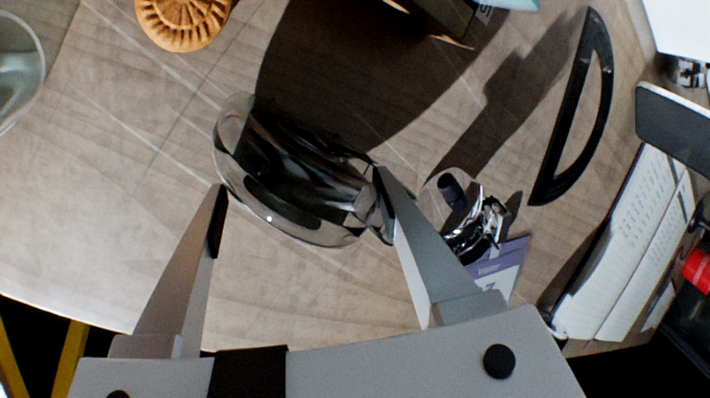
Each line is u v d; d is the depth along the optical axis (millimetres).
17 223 139
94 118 142
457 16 150
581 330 442
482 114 229
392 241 177
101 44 132
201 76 157
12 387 263
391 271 252
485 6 153
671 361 1759
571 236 340
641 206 378
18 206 137
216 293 205
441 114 217
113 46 134
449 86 211
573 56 243
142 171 161
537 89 240
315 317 242
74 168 145
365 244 233
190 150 168
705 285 652
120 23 132
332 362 60
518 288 333
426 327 96
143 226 172
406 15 174
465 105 221
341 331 257
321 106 186
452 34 155
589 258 374
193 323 91
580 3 226
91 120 142
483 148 241
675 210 469
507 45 216
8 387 252
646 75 298
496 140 243
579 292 381
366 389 56
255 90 170
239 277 207
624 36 261
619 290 458
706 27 208
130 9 132
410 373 58
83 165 147
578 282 377
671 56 289
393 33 185
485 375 57
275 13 159
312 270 225
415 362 60
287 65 171
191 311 91
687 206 503
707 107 421
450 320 84
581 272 378
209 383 53
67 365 484
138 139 155
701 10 199
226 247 196
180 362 58
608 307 462
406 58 193
